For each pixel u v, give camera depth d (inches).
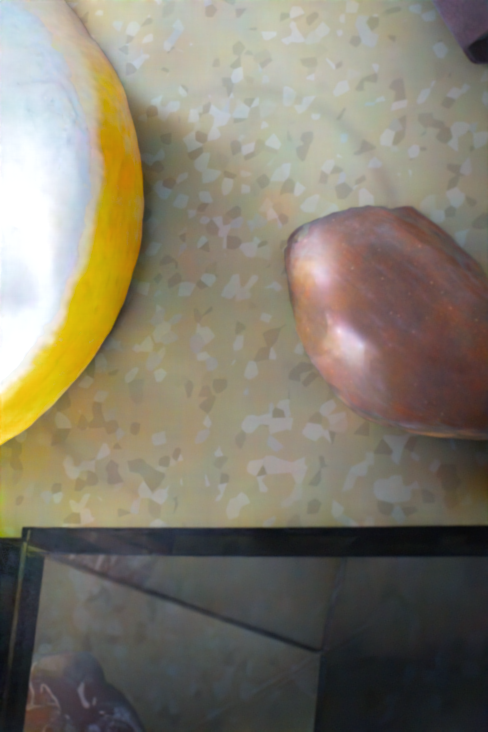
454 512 8.84
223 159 10.46
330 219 9.13
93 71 9.77
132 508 9.97
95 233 9.47
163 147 10.75
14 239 9.23
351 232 8.95
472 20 9.42
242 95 10.54
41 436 10.51
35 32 9.73
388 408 8.57
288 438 9.55
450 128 9.64
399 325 8.55
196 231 10.39
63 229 9.31
